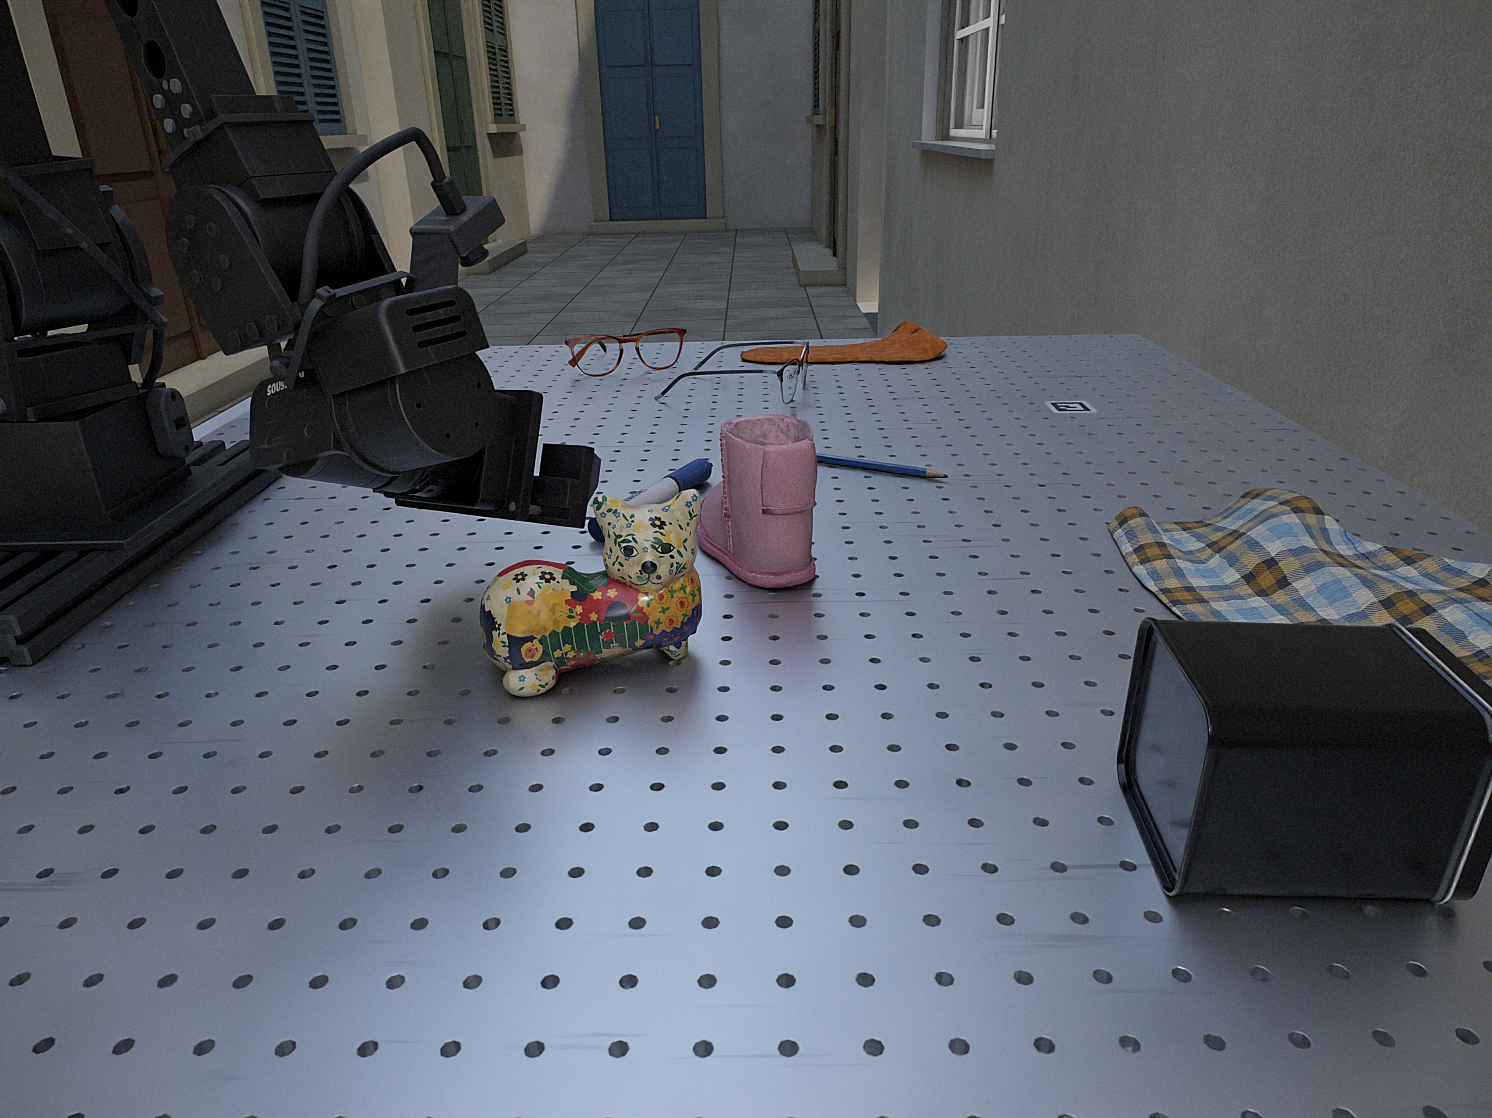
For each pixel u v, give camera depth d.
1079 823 0.376
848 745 0.427
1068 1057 0.282
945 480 0.735
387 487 0.495
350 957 0.323
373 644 0.520
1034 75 2.187
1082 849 0.363
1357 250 1.028
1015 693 0.462
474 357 0.449
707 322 5.570
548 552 0.628
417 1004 0.305
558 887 0.351
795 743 0.429
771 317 5.668
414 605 0.562
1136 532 0.607
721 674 0.485
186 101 0.422
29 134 0.524
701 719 0.448
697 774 0.411
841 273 6.655
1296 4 1.128
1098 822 0.377
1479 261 0.851
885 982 0.309
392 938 0.330
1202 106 1.376
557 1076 0.280
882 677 0.479
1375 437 1.006
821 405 0.936
